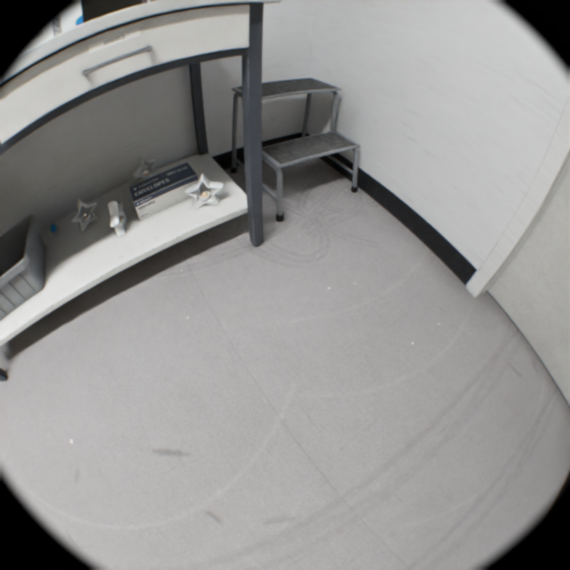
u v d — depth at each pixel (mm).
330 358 848
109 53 324
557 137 421
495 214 781
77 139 801
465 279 1020
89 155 893
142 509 510
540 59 322
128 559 376
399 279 1036
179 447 655
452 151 824
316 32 986
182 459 634
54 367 730
